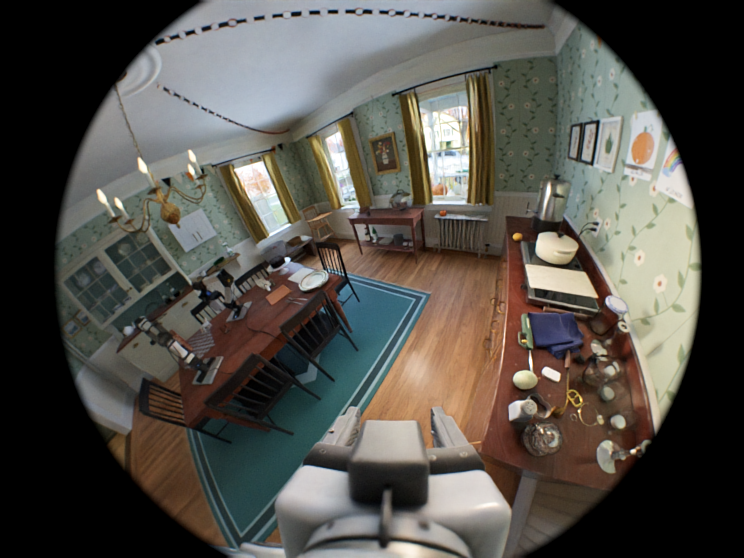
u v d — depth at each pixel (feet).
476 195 6.593
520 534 0.903
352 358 5.188
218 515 1.605
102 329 3.133
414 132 6.136
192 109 3.201
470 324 5.204
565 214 3.520
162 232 5.609
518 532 0.954
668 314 0.633
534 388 1.285
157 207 5.197
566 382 1.186
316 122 8.481
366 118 7.061
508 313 2.080
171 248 6.080
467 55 3.648
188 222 6.201
